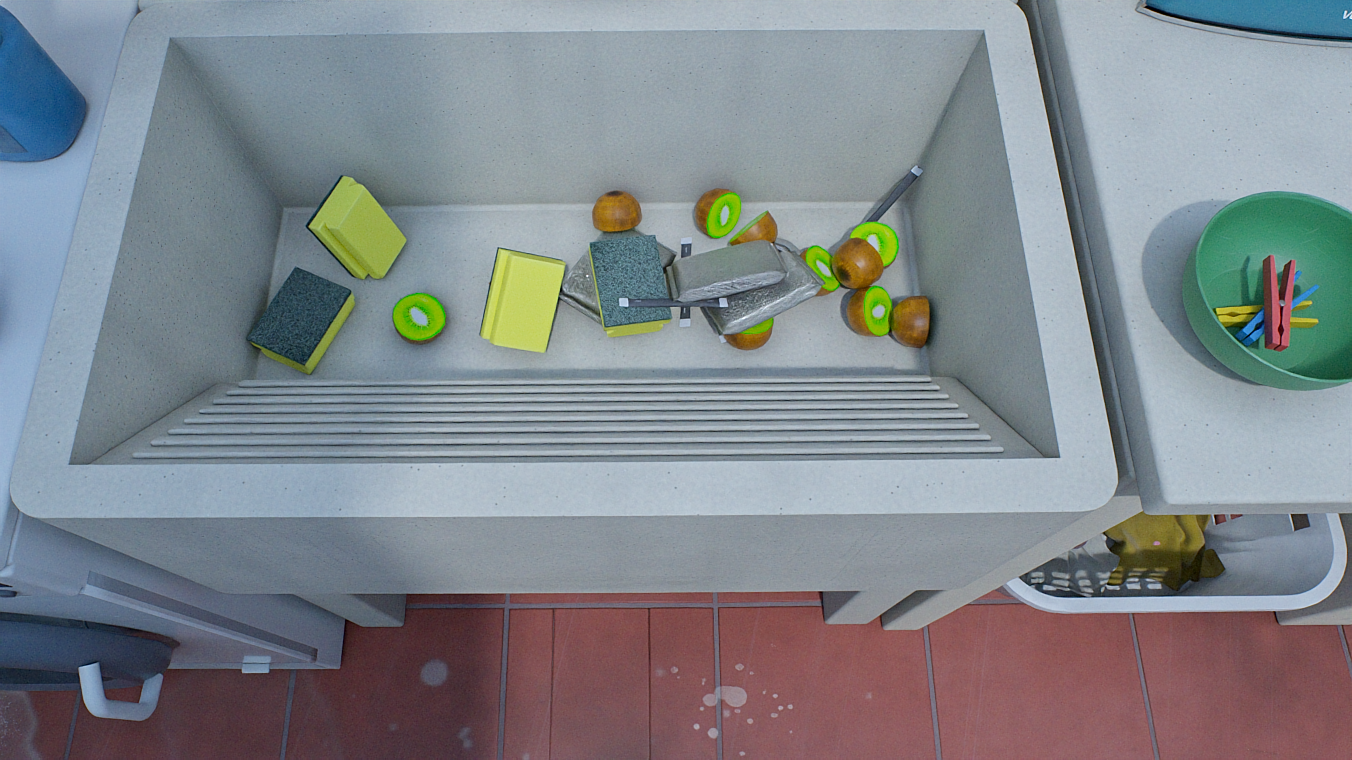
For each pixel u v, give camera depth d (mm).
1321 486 657
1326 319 696
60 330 730
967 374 895
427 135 977
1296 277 692
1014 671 1475
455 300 1057
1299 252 706
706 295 970
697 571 869
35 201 810
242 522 689
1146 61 798
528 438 746
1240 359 642
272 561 821
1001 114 802
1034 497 676
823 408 825
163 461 715
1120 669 1474
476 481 683
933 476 682
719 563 835
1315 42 799
